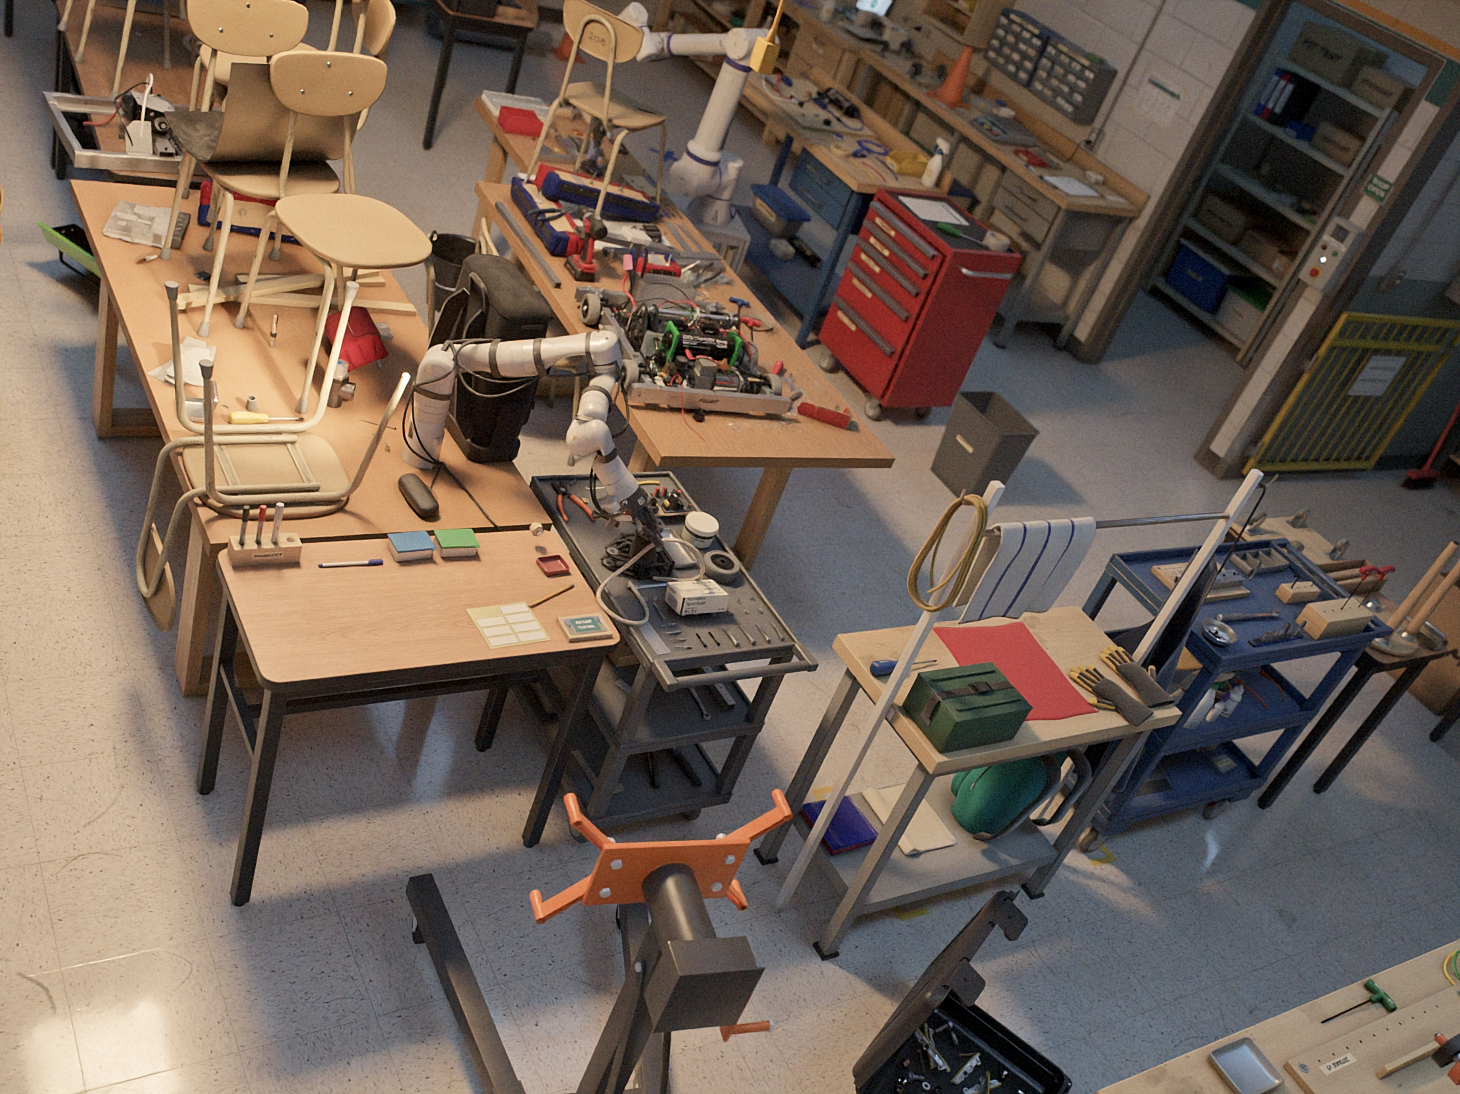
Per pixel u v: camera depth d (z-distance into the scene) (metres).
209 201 4.227
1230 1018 3.980
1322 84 8.074
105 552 4.044
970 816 3.919
